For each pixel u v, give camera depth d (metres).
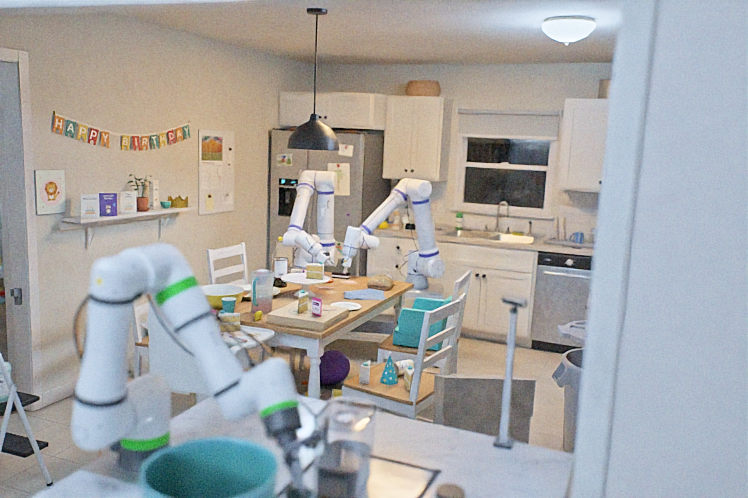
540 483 1.961
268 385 1.707
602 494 1.631
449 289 5.861
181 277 1.801
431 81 6.050
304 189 5.011
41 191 3.930
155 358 3.062
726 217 1.446
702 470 1.535
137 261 1.703
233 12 4.077
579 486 1.639
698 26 1.419
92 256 4.364
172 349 3.002
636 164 1.492
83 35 4.123
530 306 5.615
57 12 2.216
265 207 6.253
